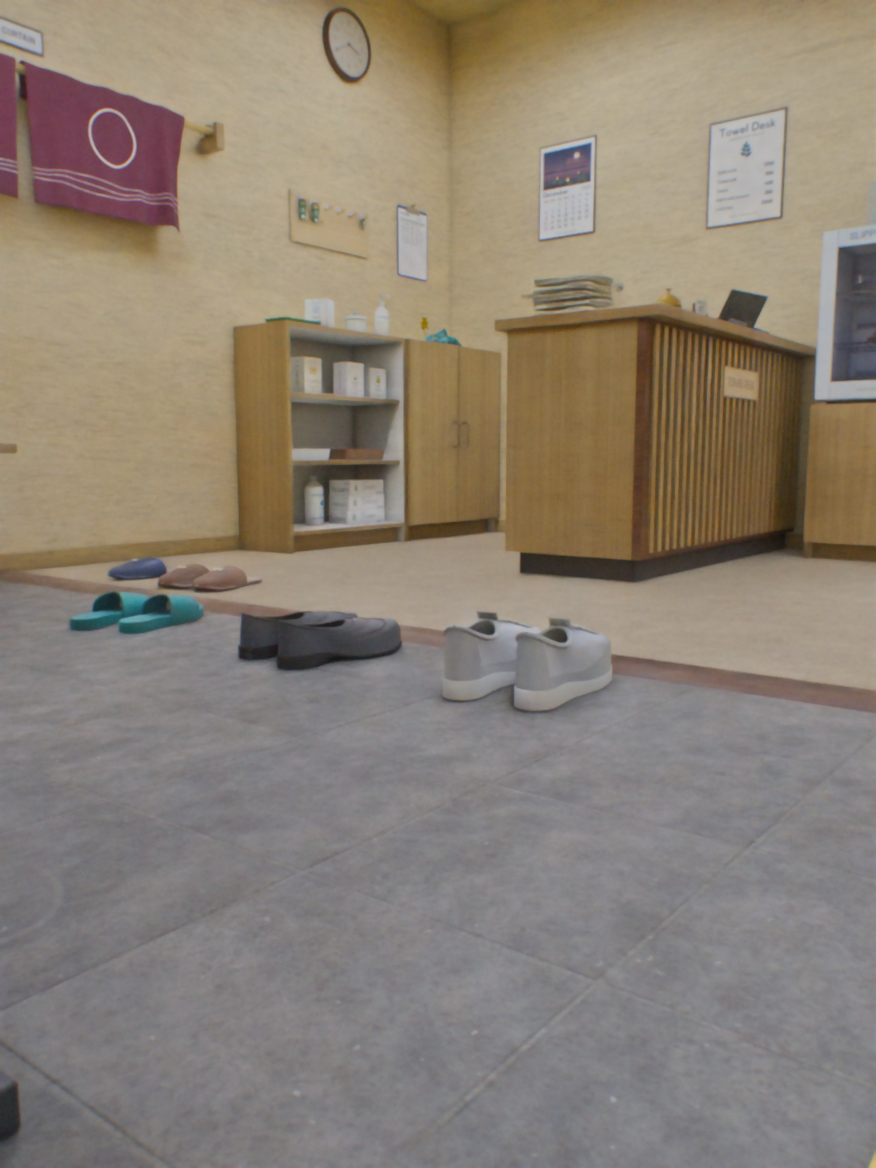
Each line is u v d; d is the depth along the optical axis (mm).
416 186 4560
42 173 3031
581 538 2928
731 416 3252
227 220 3705
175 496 3626
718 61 3892
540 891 826
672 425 2883
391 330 4508
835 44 3620
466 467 4530
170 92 3457
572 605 2422
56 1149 518
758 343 3348
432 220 4675
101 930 758
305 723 1348
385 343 4171
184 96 3505
